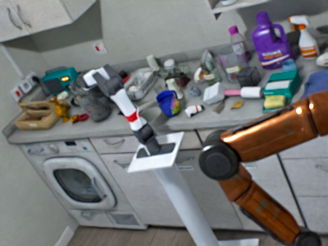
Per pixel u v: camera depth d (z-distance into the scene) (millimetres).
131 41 3016
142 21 2879
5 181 3087
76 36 3182
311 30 2452
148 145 2207
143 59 3063
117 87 2129
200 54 2836
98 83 2130
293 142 1014
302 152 2186
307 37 2272
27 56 3325
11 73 3200
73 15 2682
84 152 2920
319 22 2428
